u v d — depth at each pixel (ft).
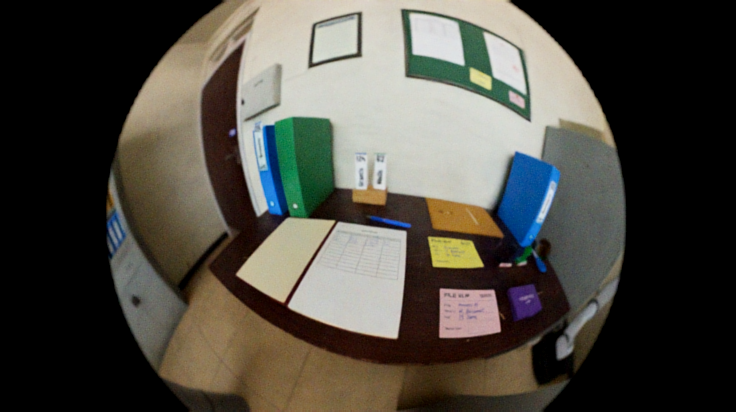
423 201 1.861
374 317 0.649
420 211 1.643
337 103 1.556
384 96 1.403
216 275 0.738
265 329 2.142
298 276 0.835
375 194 1.696
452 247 1.134
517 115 0.864
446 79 1.014
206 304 1.936
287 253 1.019
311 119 1.196
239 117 1.729
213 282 2.679
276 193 1.412
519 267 0.810
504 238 1.183
